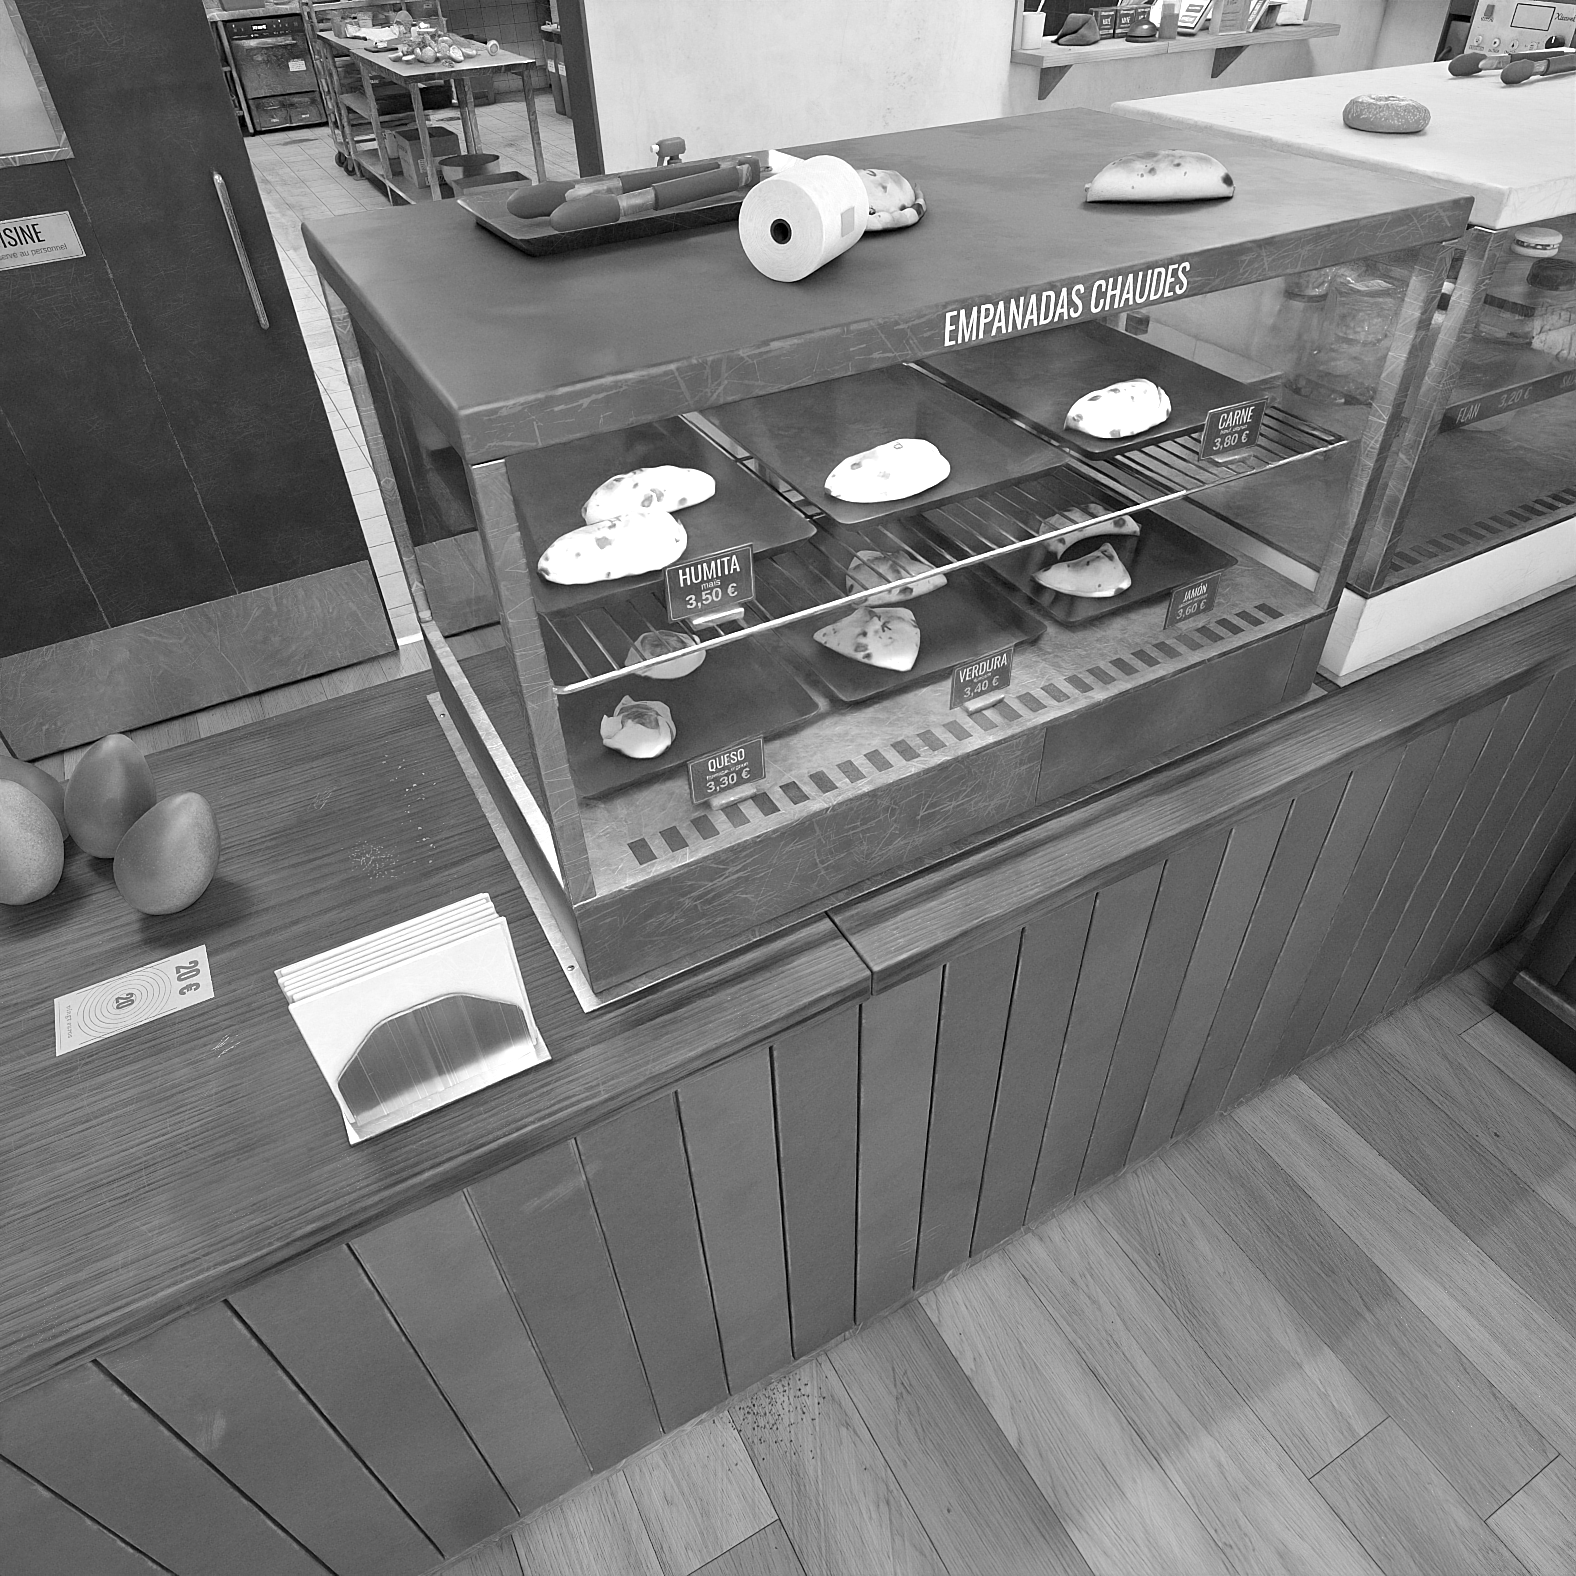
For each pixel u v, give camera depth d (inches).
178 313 91.60
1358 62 139.41
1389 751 49.33
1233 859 49.59
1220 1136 72.57
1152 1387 60.85
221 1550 41.43
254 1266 31.83
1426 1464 57.30
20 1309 30.42
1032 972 46.28
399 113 265.95
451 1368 41.86
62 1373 31.57
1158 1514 56.10
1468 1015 79.26
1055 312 31.03
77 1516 35.86
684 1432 59.57
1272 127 46.17
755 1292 51.12
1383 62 139.24
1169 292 32.65
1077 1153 61.08
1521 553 53.19
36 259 84.72
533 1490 51.85
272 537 105.94
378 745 49.68
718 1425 60.08
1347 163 42.30
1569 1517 55.10
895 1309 64.29
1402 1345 62.00
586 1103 35.19
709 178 37.64
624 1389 50.28
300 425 101.41
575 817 33.24
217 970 39.80
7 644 99.63
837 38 106.90
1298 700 50.00
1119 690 43.36
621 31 97.53
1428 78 55.36
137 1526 37.83
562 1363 45.95
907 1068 45.75
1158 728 46.13
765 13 102.43
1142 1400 60.35
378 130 261.06
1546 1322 62.60
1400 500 45.43
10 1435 32.00
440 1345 40.55
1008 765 42.45
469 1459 46.92
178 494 99.63
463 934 32.68
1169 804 45.09
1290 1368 61.31
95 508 96.90
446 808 46.25
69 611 100.67
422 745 49.58
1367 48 138.81
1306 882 55.14
